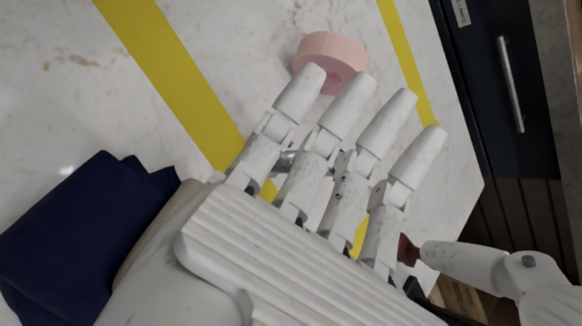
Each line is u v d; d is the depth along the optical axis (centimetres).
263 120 11.5
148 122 21.8
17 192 17.5
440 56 48.5
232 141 25.9
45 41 18.2
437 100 47.9
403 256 38.1
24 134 17.7
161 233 5.6
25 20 17.7
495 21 53.8
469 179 55.4
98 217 18.1
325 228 10.6
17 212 17.5
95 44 19.8
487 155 72.7
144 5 21.6
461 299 136.0
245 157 10.4
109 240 18.7
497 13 52.9
